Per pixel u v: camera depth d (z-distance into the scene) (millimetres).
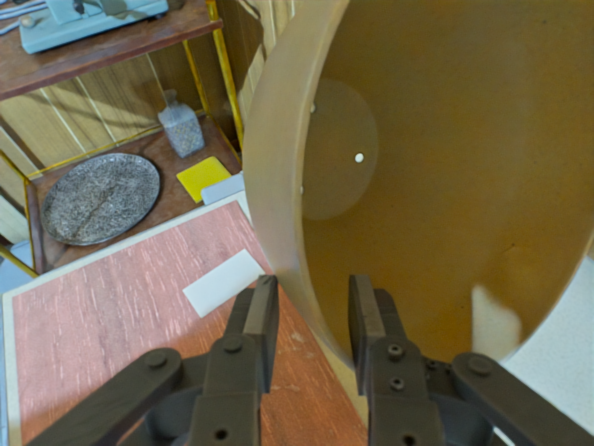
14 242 1351
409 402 75
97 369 319
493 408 80
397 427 70
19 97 1043
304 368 305
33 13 712
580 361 291
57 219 1072
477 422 88
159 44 679
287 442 276
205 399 78
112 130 1234
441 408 91
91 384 312
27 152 1159
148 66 1142
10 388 317
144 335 332
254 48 932
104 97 1148
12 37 727
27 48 653
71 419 80
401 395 83
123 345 329
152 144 1230
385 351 96
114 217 1058
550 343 301
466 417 89
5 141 1108
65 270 381
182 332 331
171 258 377
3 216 1254
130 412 82
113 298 356
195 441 69
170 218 1044
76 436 76
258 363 102
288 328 325
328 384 296
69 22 677
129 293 358
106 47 674
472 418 88
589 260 339
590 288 324
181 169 1152
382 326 108
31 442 75
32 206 1115
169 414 94
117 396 85
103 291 362
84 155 1191
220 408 75
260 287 129
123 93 1165
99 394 86
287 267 111
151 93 1206
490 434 91
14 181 1205
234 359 95
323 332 112
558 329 306
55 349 332
